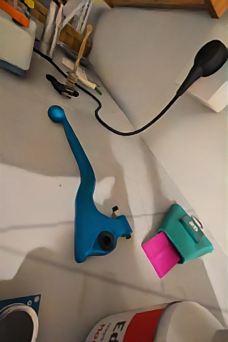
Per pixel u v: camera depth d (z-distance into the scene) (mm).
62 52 561
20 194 94
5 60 189
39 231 85
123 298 84
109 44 586
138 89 390
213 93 192
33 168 114
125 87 443
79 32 729
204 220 215
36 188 103
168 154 283
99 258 93
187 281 118
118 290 86
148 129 337
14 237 77
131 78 424
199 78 211
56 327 63
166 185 227
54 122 177
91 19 844
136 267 103
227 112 212
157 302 94
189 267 131
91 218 99
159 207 172
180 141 266
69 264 82
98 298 78
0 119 131
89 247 85
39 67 290
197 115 248
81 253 81
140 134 357
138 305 86
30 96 190
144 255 113
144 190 181
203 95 202
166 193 208
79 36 706
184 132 262
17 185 97
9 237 75
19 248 75
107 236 98
